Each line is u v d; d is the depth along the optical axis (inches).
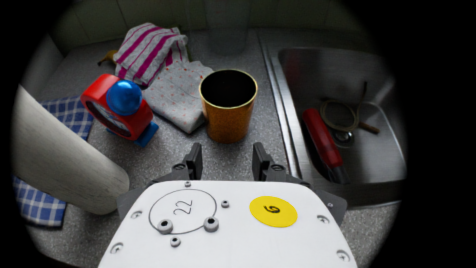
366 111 21.55
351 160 18.33
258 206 3.00
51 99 16.20
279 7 17.57
